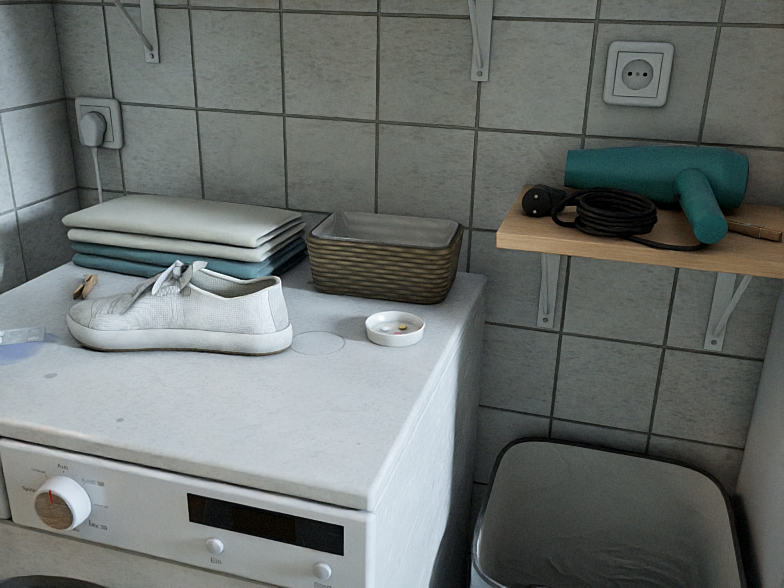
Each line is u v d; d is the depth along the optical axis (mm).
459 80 1094
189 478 694
